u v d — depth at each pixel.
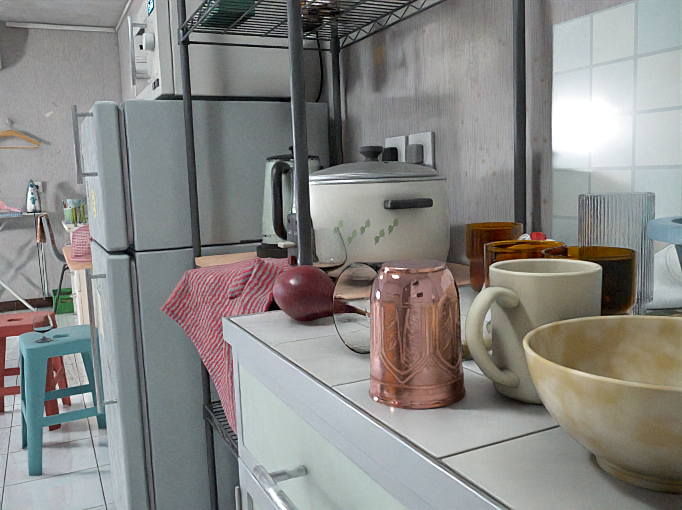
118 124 1.383
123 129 1.397
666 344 0.403
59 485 2.098
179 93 1.450
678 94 0.765
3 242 5.158
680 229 0.469
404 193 0.945
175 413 1.494
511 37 1.021
